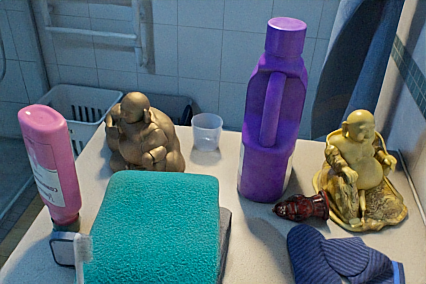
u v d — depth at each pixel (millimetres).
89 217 649
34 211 1859
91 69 1969
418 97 766
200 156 791
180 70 1902
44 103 1918
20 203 1887
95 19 1816
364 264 570
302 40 583
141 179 558
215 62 1852
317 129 1042
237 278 567
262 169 645
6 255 1655
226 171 756
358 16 869
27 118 503
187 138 838
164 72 1920
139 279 447
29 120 499
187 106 1889
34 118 509
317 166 780
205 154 796
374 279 569
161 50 1857
